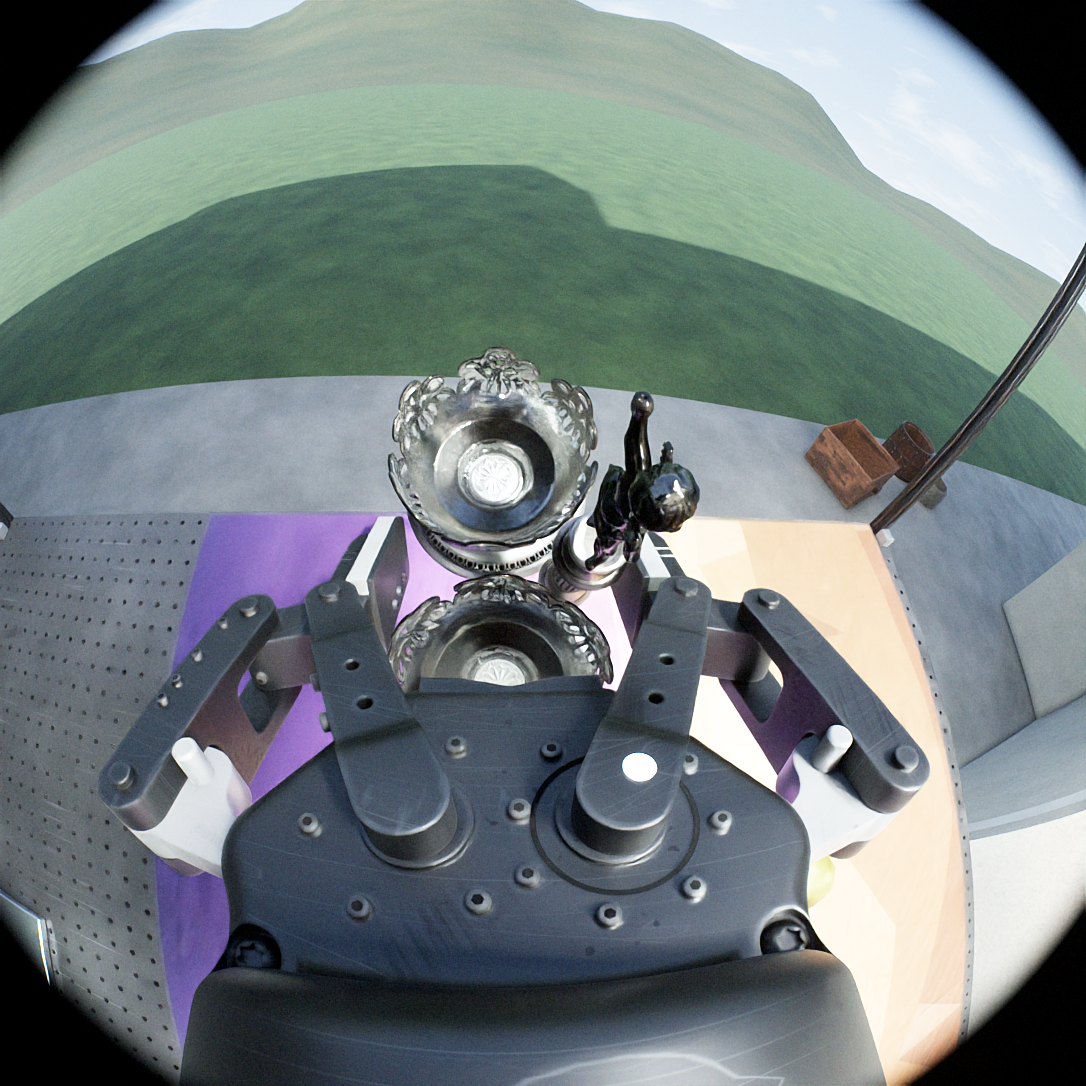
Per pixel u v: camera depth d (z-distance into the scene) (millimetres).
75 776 248
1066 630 1182
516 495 163
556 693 74
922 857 311
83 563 366
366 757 51
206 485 1383
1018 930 212
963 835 321
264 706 88
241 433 1532
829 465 1791
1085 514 2759
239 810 58
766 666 98
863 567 522
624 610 124
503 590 138
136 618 352
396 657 126
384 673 68
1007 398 326
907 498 495
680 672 70
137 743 52
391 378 1788
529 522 154
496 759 62
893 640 465
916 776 51
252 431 1543
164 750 53
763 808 53
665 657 74
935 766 374
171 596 374
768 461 1843
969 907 262
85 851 212
